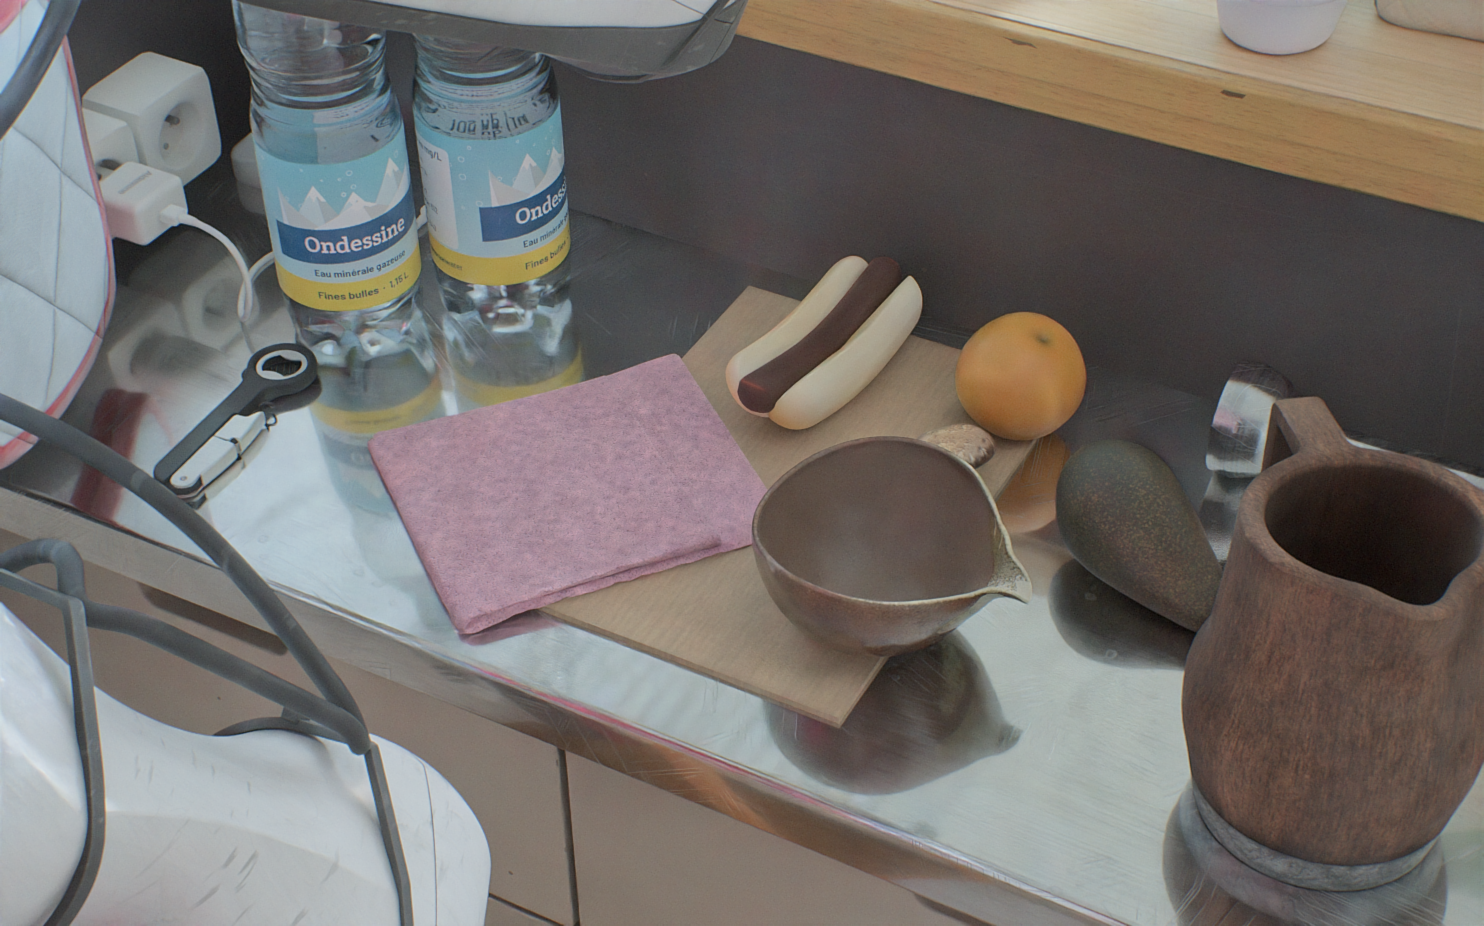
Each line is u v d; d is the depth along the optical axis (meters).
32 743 0.554
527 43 0.805
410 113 1.498
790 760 1.111
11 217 1.191
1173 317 1.297
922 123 1.303
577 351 1.362
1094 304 1.319
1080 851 1.066
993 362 1.248
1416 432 1.265
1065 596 1.196
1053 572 1.210
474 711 1.185
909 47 1.259
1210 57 1.198
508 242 1.327
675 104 1.384
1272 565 0.956
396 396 1.331
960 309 1.369
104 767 0.572
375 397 1.330
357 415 1.318
